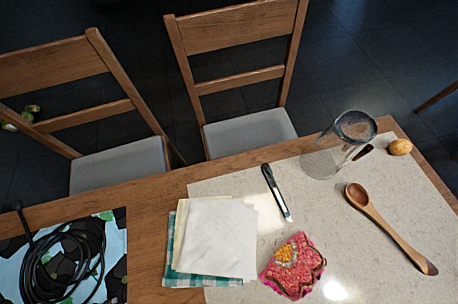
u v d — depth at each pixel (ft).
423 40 5.306
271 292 1.031
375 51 5.224
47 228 1.246
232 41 1.828
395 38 5.404
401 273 1.035
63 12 6.991
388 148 1.329
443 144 3.942
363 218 1.165
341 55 5.230
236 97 4.793
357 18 5.889
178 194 1.299
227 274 0.999
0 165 4.316
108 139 4.458
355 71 4.948
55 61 1.613
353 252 1.090
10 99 5.205
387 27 5.628
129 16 6.637
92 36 1.536
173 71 5.325
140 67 5.472
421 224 1.133
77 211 1.287
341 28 5.725
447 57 4.981
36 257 1.158
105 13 6.805
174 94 4.952
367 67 4.986
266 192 1.267
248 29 1.771
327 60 5.177
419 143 3.981
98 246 1.150
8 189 4.048
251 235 1.147
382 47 5.276
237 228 1.143
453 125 4.118
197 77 5.172
